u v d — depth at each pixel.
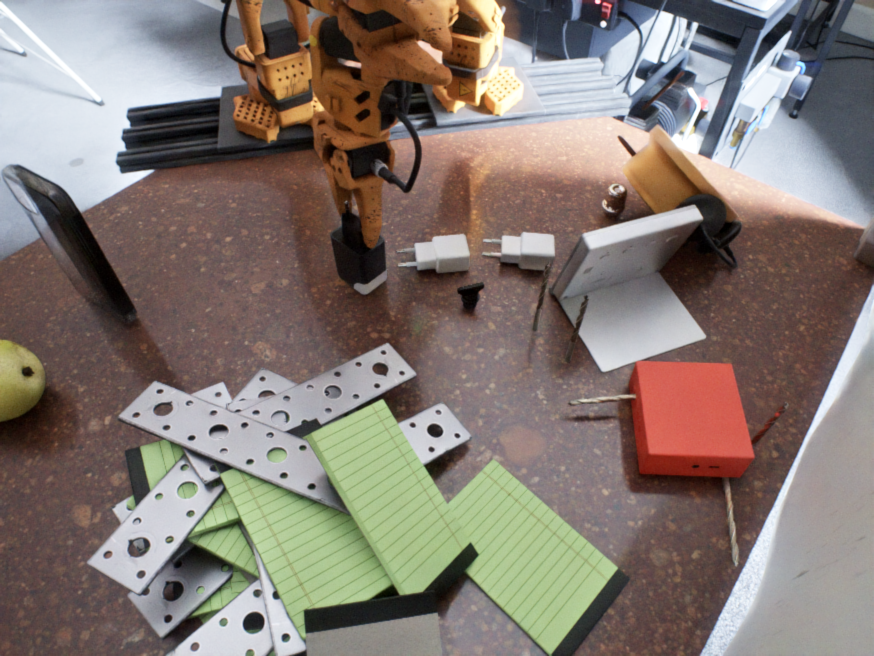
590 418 0.489
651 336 0.539
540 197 0.662
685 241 0.578
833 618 0.256
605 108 0.756
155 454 0.403
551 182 0.679
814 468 0.412
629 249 0.502
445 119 0.710
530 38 1.370
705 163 0.705
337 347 0.533
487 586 0.401
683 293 0.575
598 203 0.657
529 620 0.388
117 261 0.598
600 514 0.439
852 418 0.395
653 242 0.508
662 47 1.855
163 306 0.561
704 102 1.480
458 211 0.647
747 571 1.089
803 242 0.621
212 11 2.525
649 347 0.532
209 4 2.570
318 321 0.551
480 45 0.621
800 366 0.522
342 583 0.356
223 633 0.346
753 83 1.014
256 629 0.383
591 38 1.274
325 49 0.431
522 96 0.743
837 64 2.290
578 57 1.322
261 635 0.349
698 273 0.592
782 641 0.294
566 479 0.456
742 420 0.443
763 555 1.107
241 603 0.359
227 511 0.383
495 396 0.502
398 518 0.379
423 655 0.337
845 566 0.287
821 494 0.372
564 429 0.483
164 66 2.230
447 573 0.381
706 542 0.425
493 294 0.573
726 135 1.054
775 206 0.657
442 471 0.460
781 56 1.039
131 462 0.396
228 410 0.420
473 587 0.406
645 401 0.460
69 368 0.517
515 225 0.633
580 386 0.508
